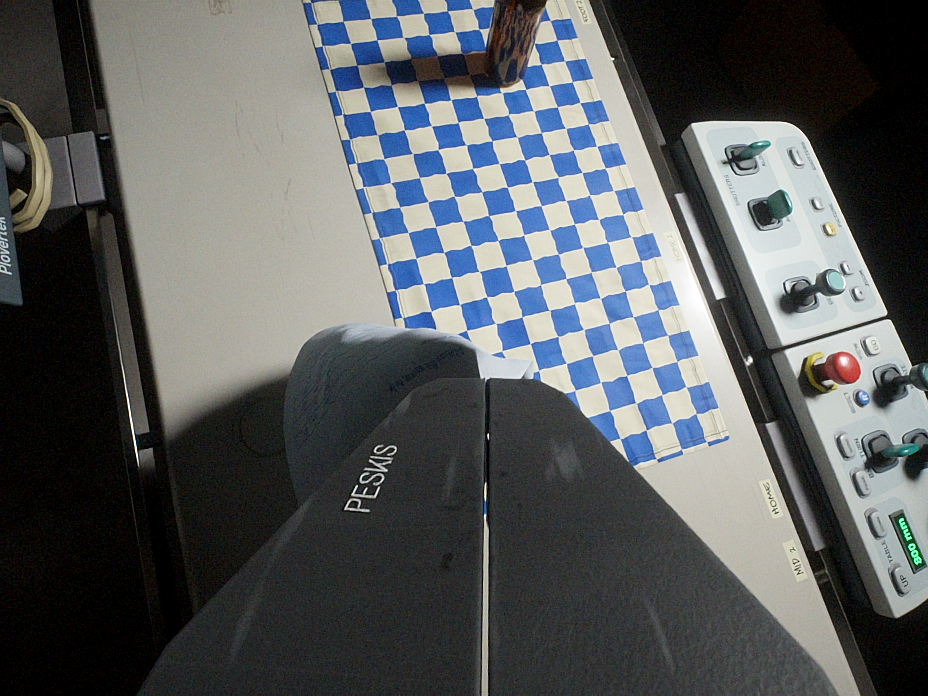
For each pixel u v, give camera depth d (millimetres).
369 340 180
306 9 452
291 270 398
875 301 469
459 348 109
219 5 442
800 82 1345
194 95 420
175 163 405
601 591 54
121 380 382
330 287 399
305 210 411
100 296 394
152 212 394
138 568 1034
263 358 380
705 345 431
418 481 71
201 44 432
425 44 460
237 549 349
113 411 1093
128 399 381
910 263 1456
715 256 465
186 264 388
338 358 196
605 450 77
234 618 52
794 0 1270
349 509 66
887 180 1513
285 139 422
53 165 404
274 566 58
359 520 64
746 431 418
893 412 440
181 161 406
